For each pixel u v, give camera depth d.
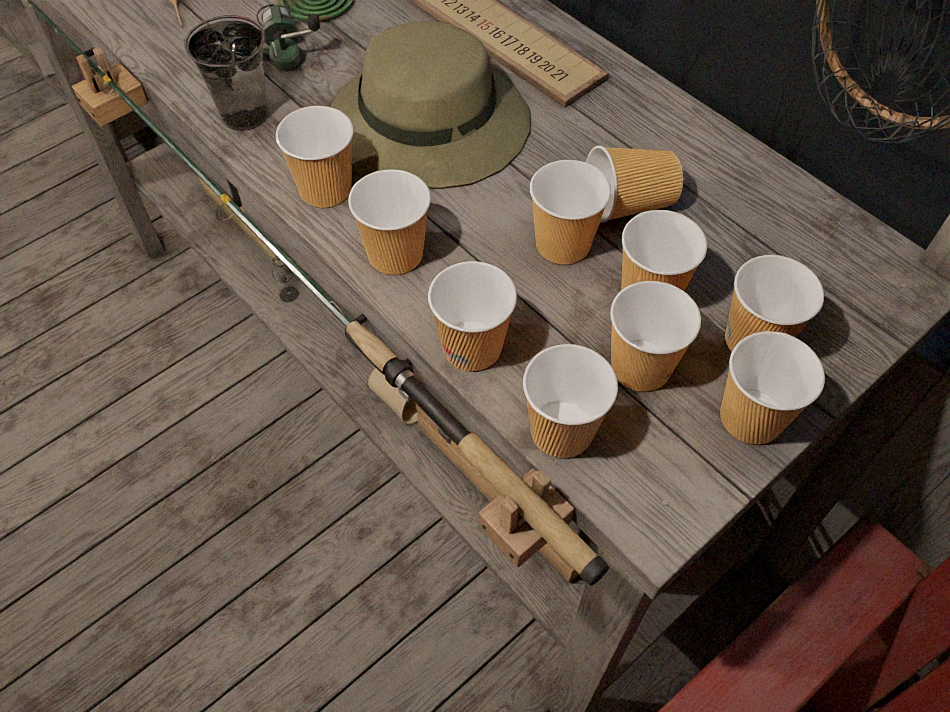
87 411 1.964
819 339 0.977
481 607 1.724
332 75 1.218
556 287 1.016
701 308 1.000
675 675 1.655
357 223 0.969
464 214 1.078
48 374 2.016
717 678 1.108
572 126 1.164
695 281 1.022
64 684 1.643
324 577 1.757
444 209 1.082
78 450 1.910
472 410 0.939
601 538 0.863
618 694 1.636
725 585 1.750
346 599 1.732
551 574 1.512
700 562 1.525
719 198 1.093
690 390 0.941
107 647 1.681
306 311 1.817
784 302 0.956
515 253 1.044
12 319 2.101
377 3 1.307
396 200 1.019
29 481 1.870
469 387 0.942
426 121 1.072
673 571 0.831
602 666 1.206
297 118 1.047
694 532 0.853
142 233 2.130
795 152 3.113
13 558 1.777
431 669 1.659
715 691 1.099
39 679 1.648
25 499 1.847
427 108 1.058
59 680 1.647
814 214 1.079
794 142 3.179
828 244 1.053
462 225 1.068
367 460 1.899
